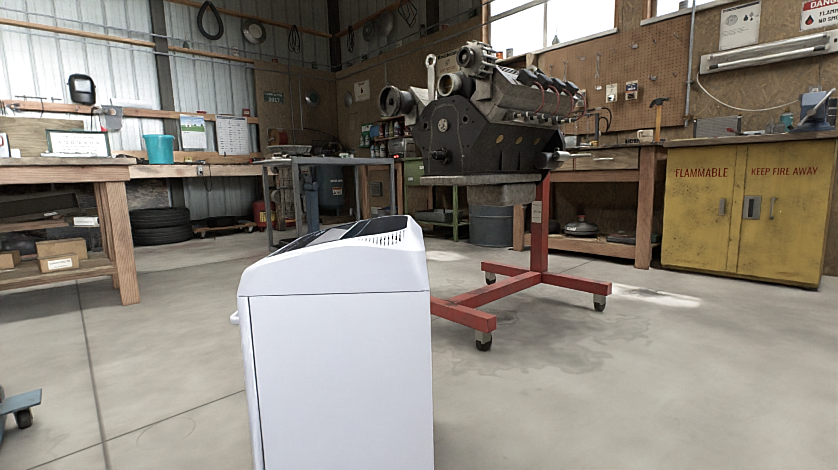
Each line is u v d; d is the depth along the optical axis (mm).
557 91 1494
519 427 1122
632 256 2921
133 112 4772
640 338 1688
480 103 1522
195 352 1667
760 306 2027
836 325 1760
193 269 3228
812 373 1361
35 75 4280
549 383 1351
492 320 1560
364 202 5354
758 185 2338
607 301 2174
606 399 1246
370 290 712
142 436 1123
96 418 1214
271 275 708
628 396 1259
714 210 2513
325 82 6441
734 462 963
